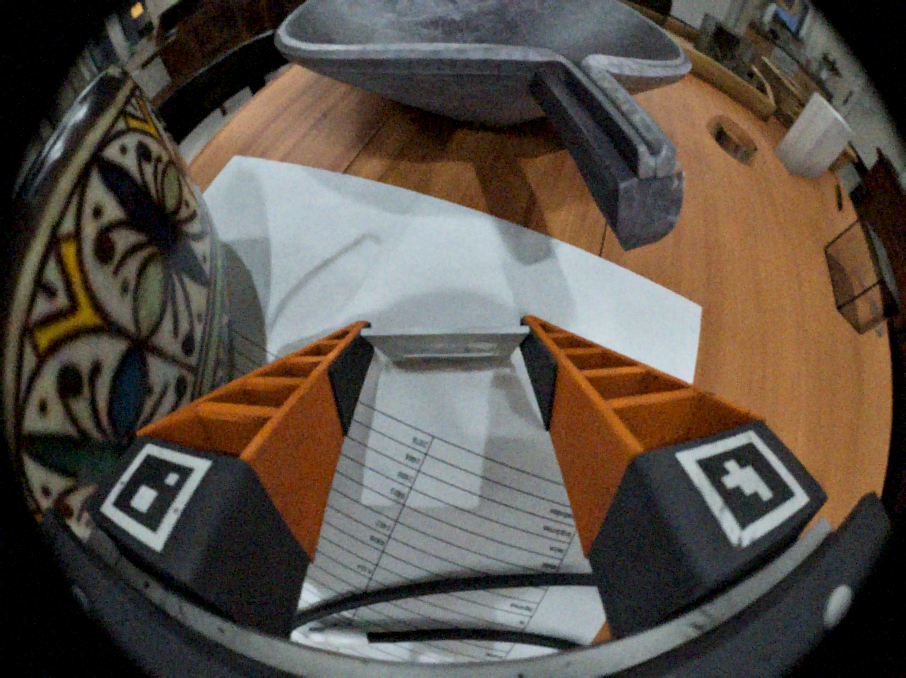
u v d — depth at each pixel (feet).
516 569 0.380
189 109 1.026
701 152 0.677
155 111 0.174
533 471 0.429
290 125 0.672
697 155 0.670
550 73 0.284
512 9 0.693
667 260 0.547
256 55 1.072
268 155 0.634
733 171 0.666
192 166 0.648
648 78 0.291
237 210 0.576
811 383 0.464
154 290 0.185
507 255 0.537
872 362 0.477
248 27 3.835
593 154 0.252
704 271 0.543
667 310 0.512
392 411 0.454
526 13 0.683
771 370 0.476
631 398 0.178
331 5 0.531
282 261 0.531
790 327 0.509
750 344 0.494
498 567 0.382
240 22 2.853
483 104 0.408
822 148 0.541
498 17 0.713
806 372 0.473
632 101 0.236
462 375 0.473
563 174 0.606
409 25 0.694
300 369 0.250
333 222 0.558
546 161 0.617
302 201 0.577
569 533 0.398
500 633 0.328
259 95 0.753
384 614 0.349
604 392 0.219
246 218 0.567
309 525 0.169
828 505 0.350
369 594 0.347
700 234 0.573
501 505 0.413
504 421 0.452
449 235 0.548
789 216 0.635
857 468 0.364
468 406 0.458
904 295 0.966
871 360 0.479
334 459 0.232
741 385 0.468
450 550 0.390
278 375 0.241
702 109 0.779
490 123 0.578
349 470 0.424
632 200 0.241
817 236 0.626
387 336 0.323
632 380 0.217
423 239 0.545
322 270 0.525
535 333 0.315
